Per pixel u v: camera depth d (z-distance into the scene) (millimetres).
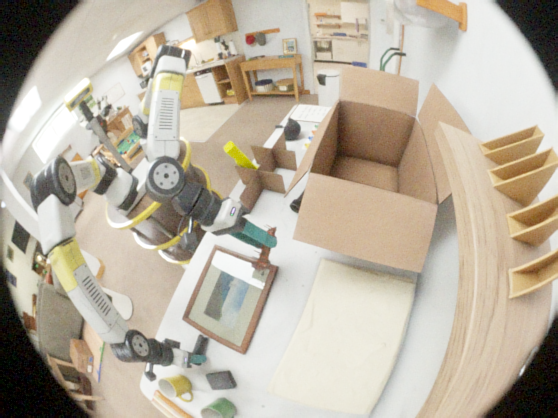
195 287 508
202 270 541
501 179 94
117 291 1201
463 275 78
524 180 60
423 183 391
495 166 107
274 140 908
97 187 392
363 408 227
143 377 295
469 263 76
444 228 395
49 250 91
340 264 495
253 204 678
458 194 111
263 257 406
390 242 316
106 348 772
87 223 1881
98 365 553
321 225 360
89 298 137
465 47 186
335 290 455
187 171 977
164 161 251
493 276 58
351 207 346
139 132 552
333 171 731
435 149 338
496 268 60
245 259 553
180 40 2305
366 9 2500
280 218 642
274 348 401
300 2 1447
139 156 798
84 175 246
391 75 461
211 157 2115
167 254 932
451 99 370
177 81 271
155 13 1048
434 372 164
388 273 459
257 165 814
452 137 137
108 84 2287
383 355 321
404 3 299
